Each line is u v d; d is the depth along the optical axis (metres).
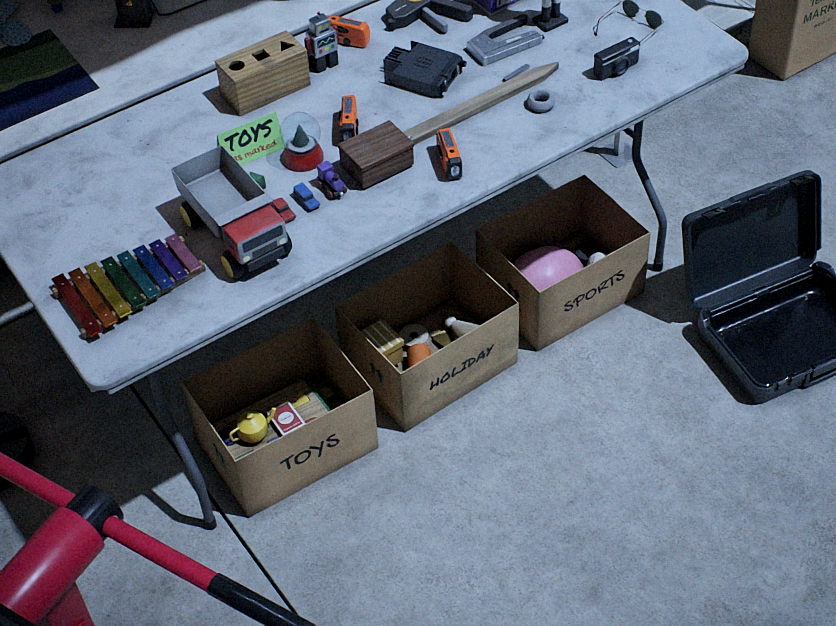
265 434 3.437
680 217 4.130
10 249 2.985
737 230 3.788
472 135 3.258
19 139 3.242
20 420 3.473
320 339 3.552
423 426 3.580
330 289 3.916
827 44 4.627
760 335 3.797
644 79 3.410
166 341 2.805
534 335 3.728
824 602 3.222
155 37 3.522
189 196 2.950
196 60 3.455
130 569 3.268
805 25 4.470
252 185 2.967
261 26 3.555
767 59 4.606
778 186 3.715
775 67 4.590
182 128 3.271
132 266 2.913
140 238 3.012
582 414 3.611
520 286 3.671
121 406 3.614
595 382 3.686
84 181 3.140
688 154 4.328
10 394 3.637
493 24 3.565
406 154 3.136
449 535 3.348
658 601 3.224
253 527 3.357
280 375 3.581
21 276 2.929
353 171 3.118
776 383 3.596
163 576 3.256
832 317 3.845
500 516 3.388
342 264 2.968
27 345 3.758
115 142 3.235
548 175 4.256
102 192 3.114
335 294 3.902
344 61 3.454
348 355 3.640
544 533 3.354
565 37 3.528
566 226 4.005
